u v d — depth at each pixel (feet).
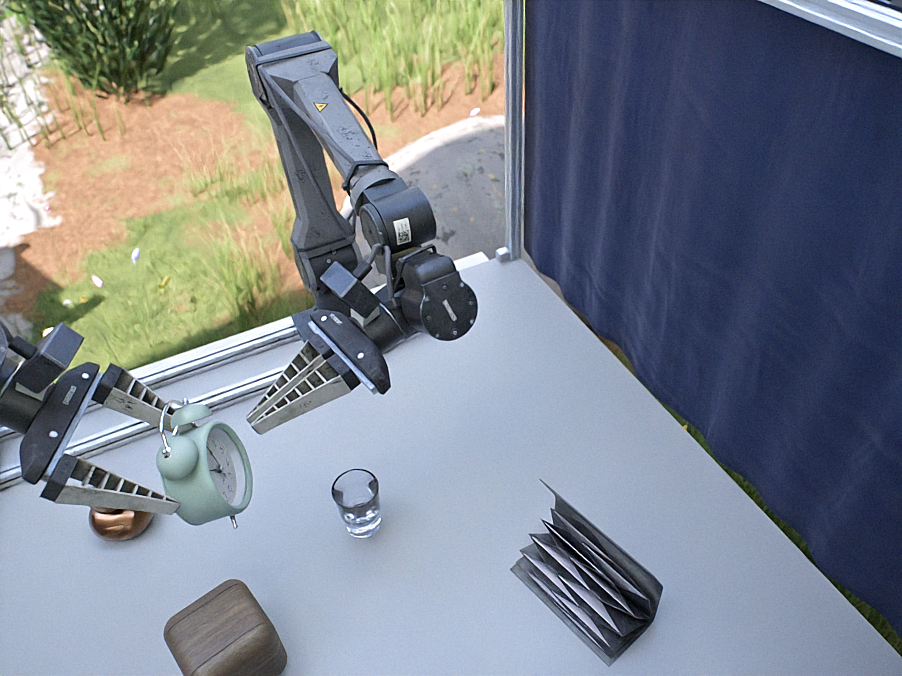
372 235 2.295
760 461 2.865
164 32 11.568
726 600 2.621
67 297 8.230
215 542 2.902
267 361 3.640
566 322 3.737
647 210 2.975
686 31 2.425
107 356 7.483
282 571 2.794
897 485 2.237
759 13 2.113
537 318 3.770
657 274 3.017
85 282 8.417
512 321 3.763
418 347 3.658
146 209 9.495
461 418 3.305
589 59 2.944
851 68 1.910
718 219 2.571
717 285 2.711
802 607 2.588
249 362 3.641
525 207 4.003
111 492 1.981
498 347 3.629
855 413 2.328
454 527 2.896
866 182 2.004
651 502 2.934
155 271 8.503
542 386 3.423
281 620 2.651
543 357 3.562
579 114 3.155
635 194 3.011
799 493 2.698
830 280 2.237
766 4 2.081
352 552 2.838
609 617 2.476
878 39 1.724
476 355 3.595
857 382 2.268
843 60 1.926
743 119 2.307
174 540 2.918
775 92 2.172
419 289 2.164
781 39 2.084
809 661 2.452
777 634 2.523
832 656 2.460
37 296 8.272
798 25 2.024
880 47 1.727
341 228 2.819
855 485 2.398
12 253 8.919
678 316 2.973
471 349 3.628
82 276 8.504
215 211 9.376
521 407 3.335
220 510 2.147
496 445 3.183
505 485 3.029
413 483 3.060
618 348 7.191
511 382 3.451
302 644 2.582
